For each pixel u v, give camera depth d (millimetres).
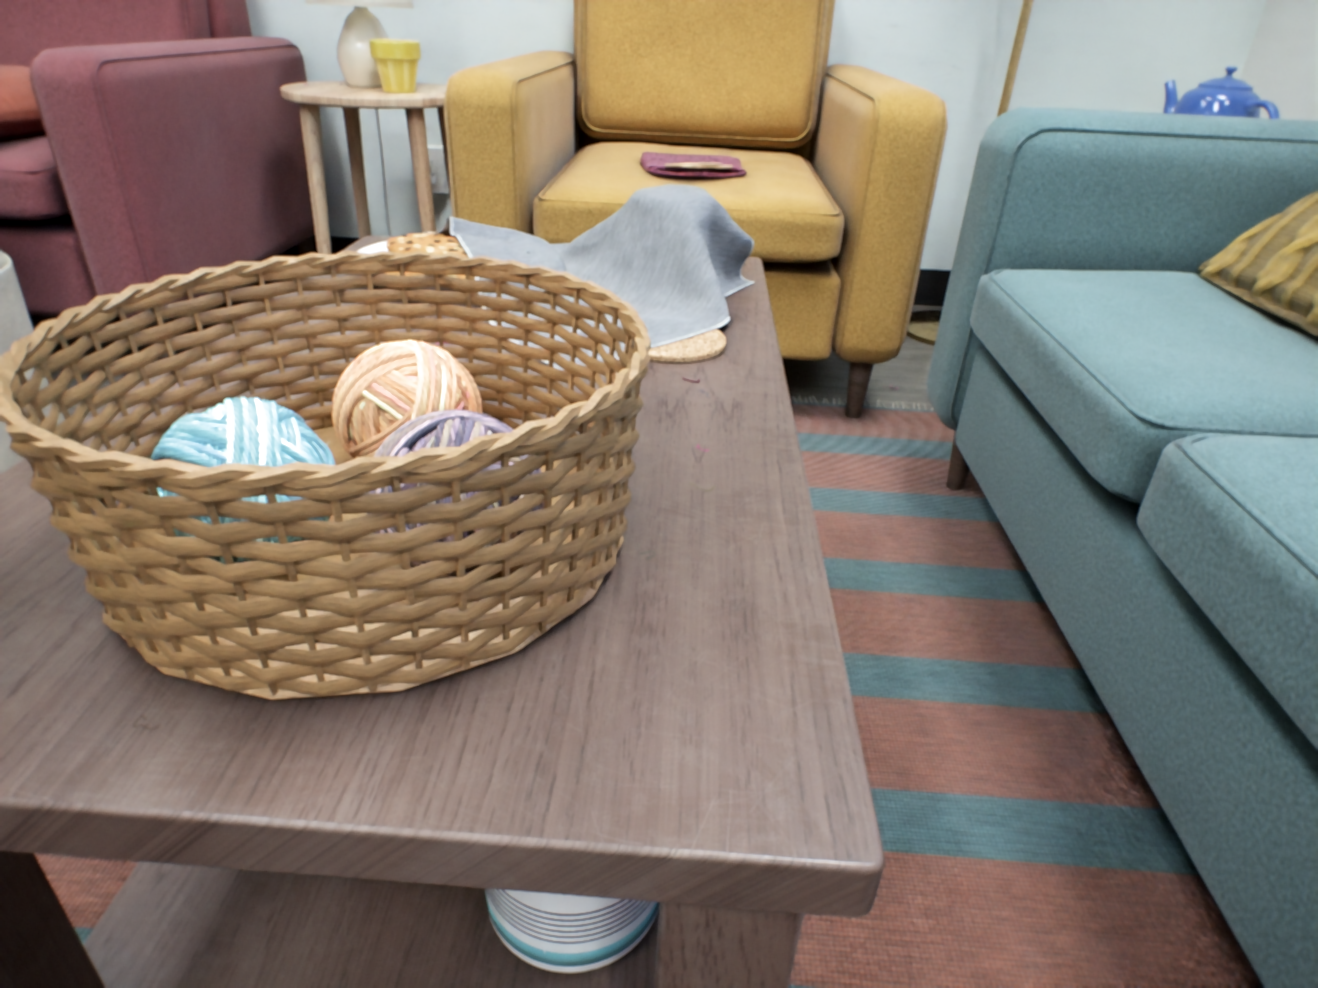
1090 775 886
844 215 1471
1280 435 699
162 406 477
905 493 1398
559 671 374
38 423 365
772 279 1477
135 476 286
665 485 524
